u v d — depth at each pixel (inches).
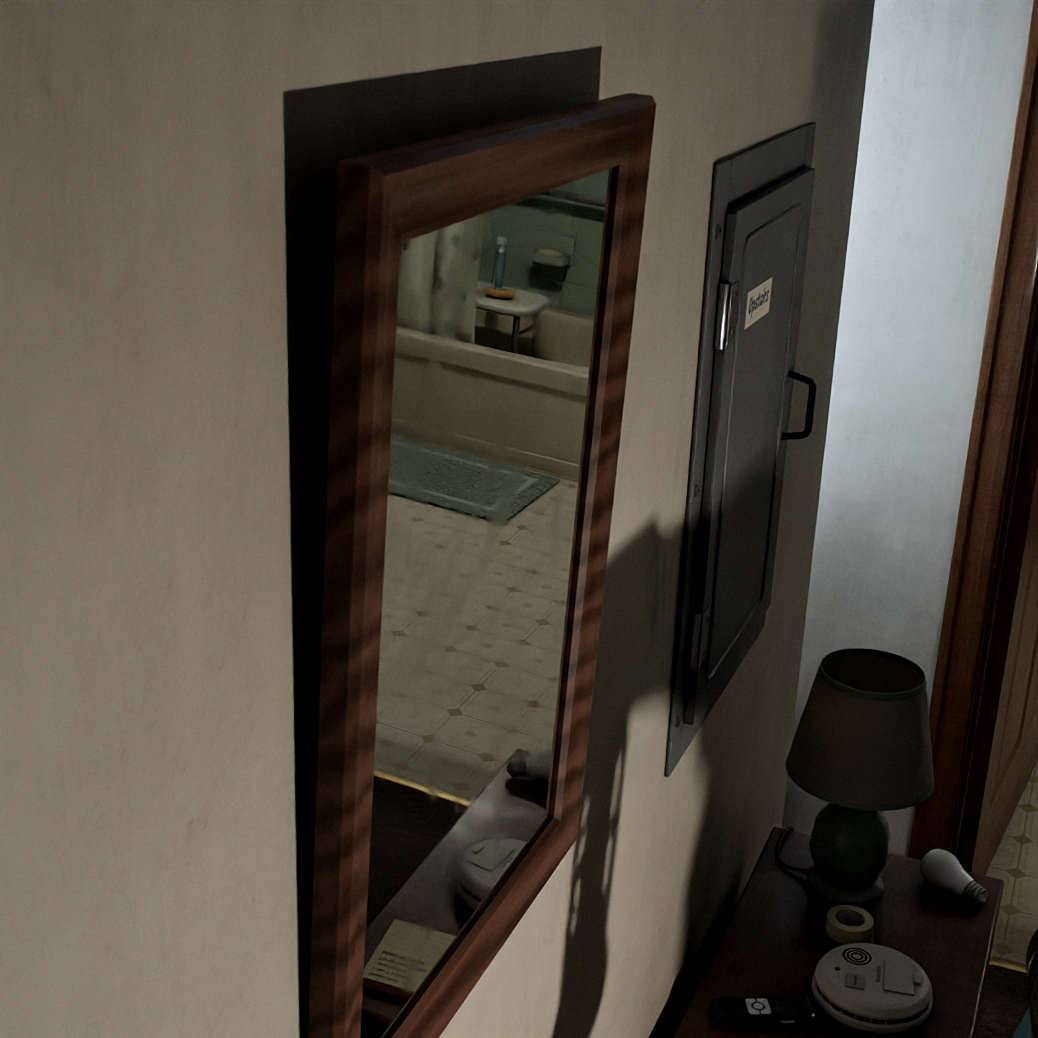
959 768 117.45
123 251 22.58
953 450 110.30
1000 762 128.56
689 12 46.93
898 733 71.02
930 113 103.73
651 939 63.52
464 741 37.25
